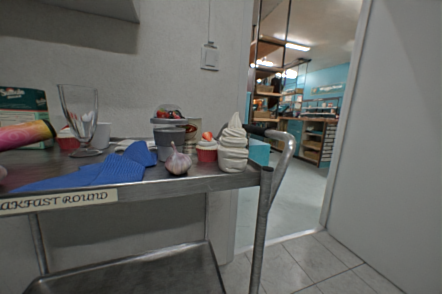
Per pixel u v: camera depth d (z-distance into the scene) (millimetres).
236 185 277
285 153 301
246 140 330
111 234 693
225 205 858
